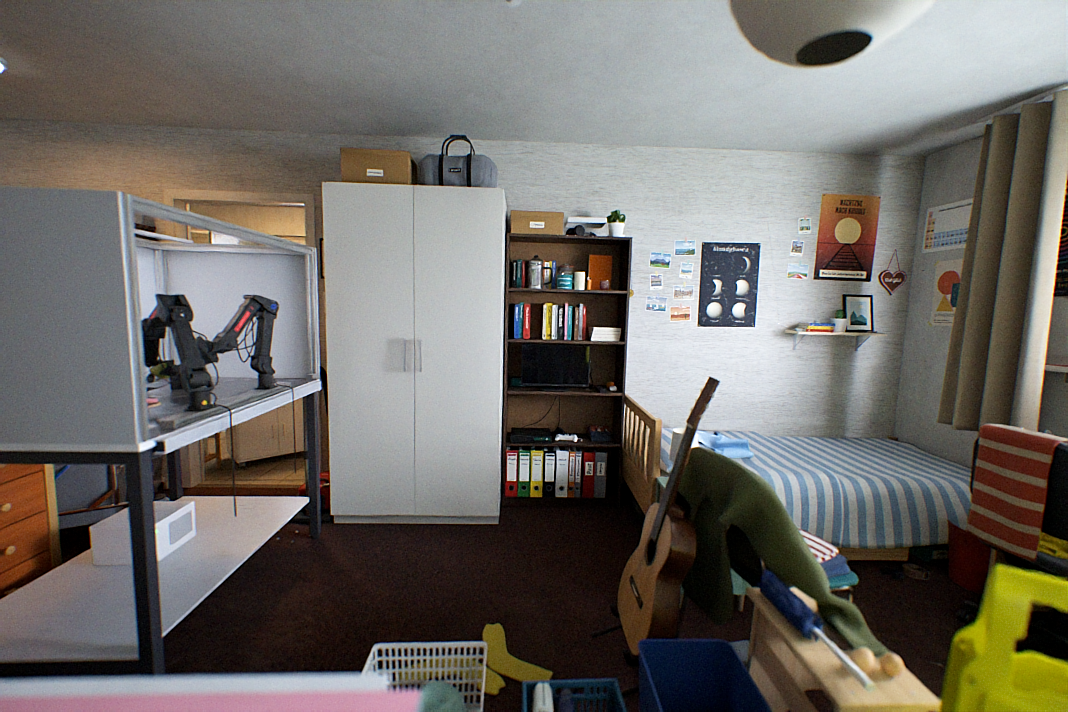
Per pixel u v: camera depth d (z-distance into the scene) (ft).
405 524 9.264
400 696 1.977
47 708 1.891
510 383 10.373
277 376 8.410
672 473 5.499
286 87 7.977
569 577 7.591
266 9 5.864
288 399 7.120
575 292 9.813
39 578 5.995
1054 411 7.959
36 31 6.541
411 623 6.410
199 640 6.011
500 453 9.651
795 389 11.109
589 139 10.016
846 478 8.178
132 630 5.096
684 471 5.730
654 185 10.454
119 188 10.067
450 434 8.964
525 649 5.979
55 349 4.307
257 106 8.795
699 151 10.405
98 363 4.338
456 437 8.975
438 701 4.651
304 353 8.384
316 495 8.516
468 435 8.979
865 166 10.572
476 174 8.945
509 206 10.394
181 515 6.836
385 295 8.622
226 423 5.619
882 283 10.841
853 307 10.849
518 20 5.932
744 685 4.449
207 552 6.677
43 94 8.587
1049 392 8.039
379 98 8.293
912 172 10.625
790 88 7.547
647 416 8.318
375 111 8.859
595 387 10.416
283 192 10.192
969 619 6.659
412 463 9.003
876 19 2.633
